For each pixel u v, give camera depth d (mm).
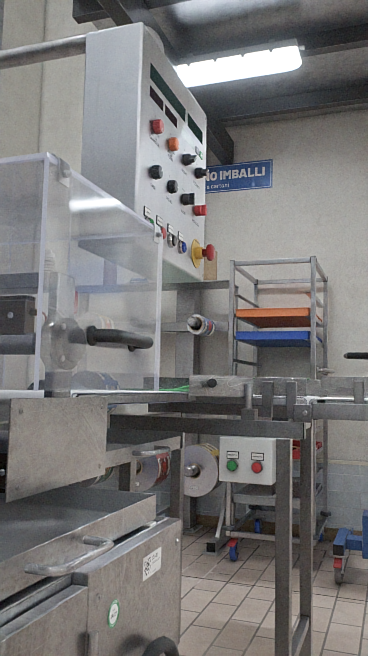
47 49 1370
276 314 3160
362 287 3663
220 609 2421
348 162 3771
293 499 3029
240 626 2254
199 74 2976
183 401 1473
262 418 3790
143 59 1082
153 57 1128
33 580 555
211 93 3605
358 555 3258
